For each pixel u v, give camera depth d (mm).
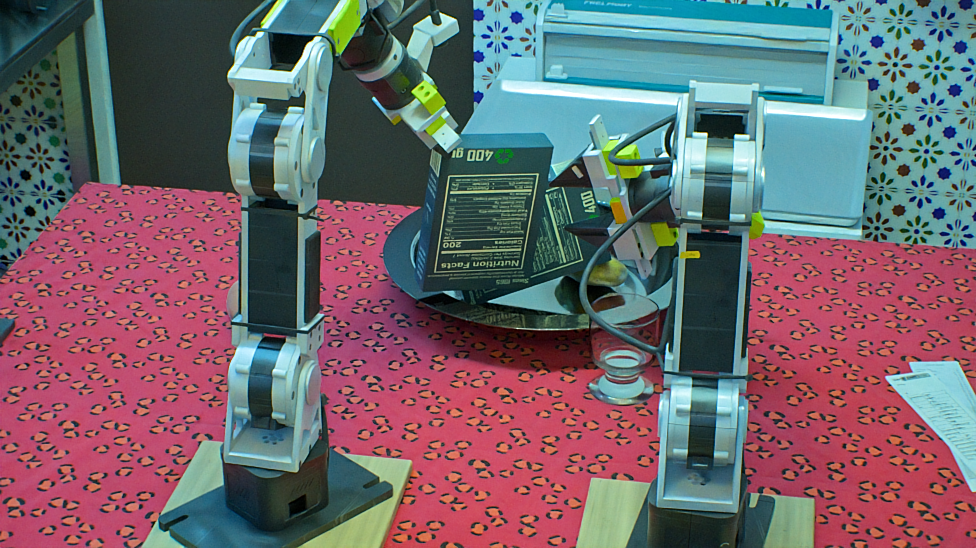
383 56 1956
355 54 1943
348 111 3382
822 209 2595
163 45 3392
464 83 3311
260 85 1686
